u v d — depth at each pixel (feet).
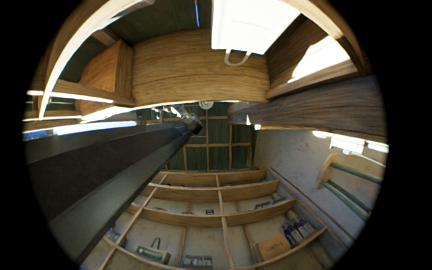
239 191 3.220
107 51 0.788
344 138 0.398
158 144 1.079
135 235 1.627
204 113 6.266
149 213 2.155
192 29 1.086
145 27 0.818
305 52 0.473
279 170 3.297
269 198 3.250
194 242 1.800
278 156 3.449
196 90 1.400
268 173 3.967
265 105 1.589
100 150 0.409
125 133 0.745
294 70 0.736
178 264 1.044
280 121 1.212
